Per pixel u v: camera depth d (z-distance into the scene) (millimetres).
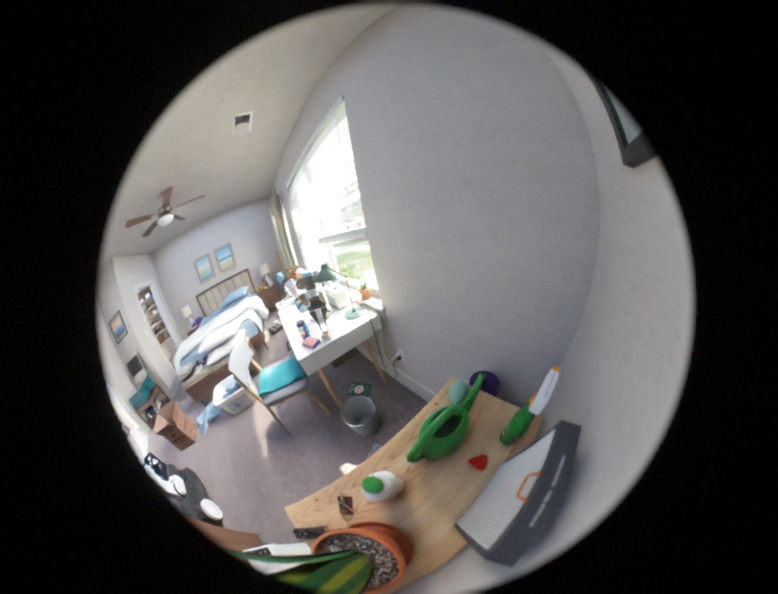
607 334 139
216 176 990
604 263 177
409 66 216
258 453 737
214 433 732
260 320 2217
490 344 610
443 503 183
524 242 379
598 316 191
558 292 348
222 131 417
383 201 702
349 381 1505
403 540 105
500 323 544
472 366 730
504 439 266
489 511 89
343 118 574
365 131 549
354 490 231
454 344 765
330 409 1226
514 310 485
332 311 1186
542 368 454
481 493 174
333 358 931
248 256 2972
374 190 707
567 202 233
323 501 192
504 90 146
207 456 452
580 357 239
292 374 1015
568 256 291
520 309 467
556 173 216
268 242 3246
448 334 768
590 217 197
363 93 407
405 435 366
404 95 333
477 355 683
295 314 1294
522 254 398
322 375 986
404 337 1064
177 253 1517
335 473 721
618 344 97
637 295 63
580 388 180
